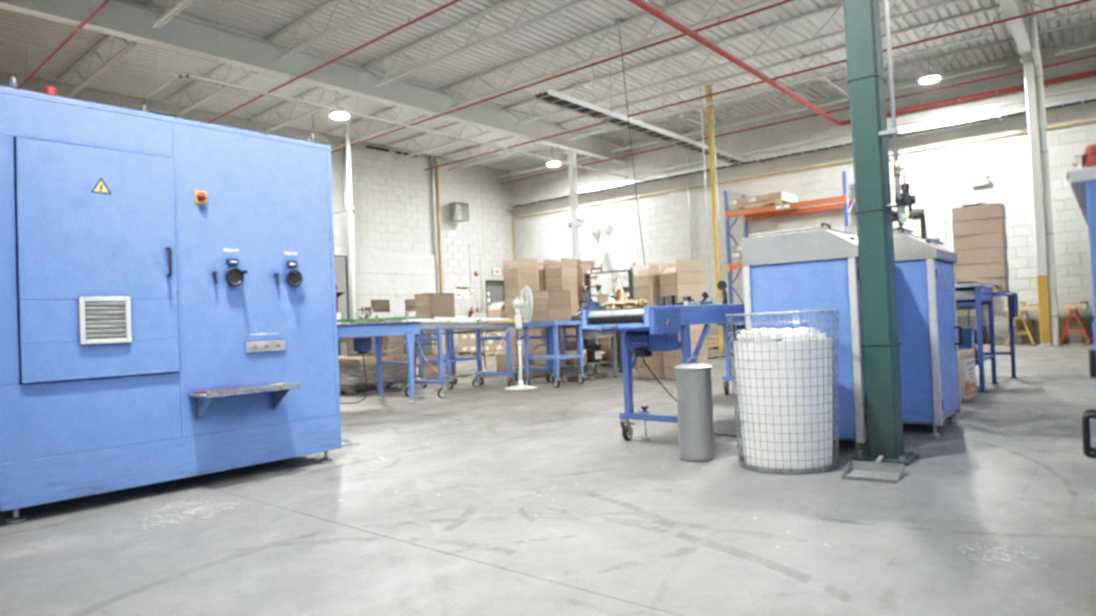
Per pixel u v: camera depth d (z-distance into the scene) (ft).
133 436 11.180
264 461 12.880
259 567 7.781
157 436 11.464
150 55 37.429
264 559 8.054
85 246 10.710
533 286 35.559
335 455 14.645
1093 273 4.808
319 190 14.024
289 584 7.222
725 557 7.498
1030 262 42.656
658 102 50.144
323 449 13.837
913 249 13.845
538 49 39.386
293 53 34.524
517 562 7.640
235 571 7.673
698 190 57.319
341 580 7.290
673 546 7.943
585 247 64.869
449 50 38.954
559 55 40.520
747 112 53.509
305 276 13.703
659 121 55.076
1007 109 41.998
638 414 14.567
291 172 13.562
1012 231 43.249
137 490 11.942
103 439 10.842
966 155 44.822
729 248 51.699
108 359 10.893
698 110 52.566
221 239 12.444
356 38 36.847
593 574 7.178
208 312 12.210
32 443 10.109
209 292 12.239
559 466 12.619
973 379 18.578
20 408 10.016
